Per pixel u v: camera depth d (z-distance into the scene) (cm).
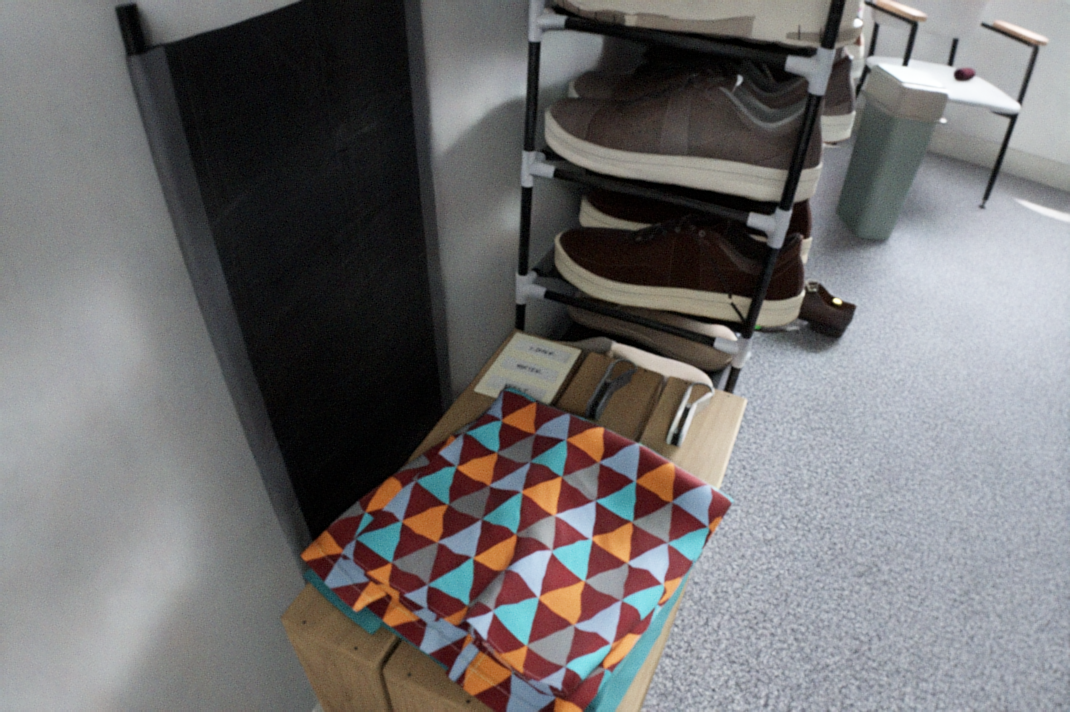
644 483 59.7
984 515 121.4
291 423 55.3
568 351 77.9
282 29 42.6
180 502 48.2
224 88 39.8
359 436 66.4
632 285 80.7
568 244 84.8
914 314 175.3
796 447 135.2
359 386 64.1
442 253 75.8
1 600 35.0
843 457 133.3
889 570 111.9
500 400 67.9
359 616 50.8
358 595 51.2
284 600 66.5
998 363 159.9
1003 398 149.2
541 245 105.9
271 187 46.3
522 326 88.3
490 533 55.1
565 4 64.7
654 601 51.3
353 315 60.0
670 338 99.2
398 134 57.9
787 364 156.1
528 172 74.1
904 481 128.4
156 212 38.7
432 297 70.8
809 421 141.3
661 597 51.8
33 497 35.8
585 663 46.0
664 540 55.9
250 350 47.9
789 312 77.7
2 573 34.7
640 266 79.4
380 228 60.3
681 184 71.2
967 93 204.1
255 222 45.8
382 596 51.3
